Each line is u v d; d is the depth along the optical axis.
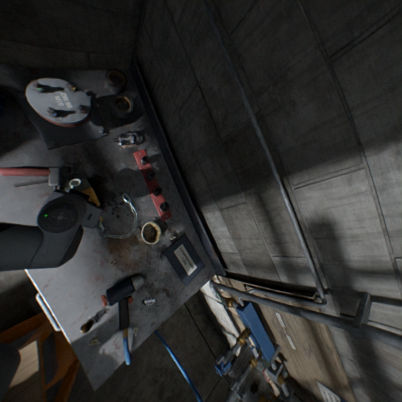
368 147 0.405
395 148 0.368
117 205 0.862
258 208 0.733
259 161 0.646
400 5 0.296
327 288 0.635
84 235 0.757
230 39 0.554
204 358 1.770
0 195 0.650
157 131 1.010
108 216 0.828
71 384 1.010
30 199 0.684
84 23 0.756
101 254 0.783
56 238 0.456
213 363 1.814
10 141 0.686
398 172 0.378
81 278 0.726
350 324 0.475
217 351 1.868
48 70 0.789
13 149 0.686
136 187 0.936
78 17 0.731
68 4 0.687
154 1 0.729
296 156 0.543
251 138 0.635
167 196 1.036
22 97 0.714
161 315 0.887
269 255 0.794
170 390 1.538
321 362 0.779
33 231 0.459
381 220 0.440
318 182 0.524
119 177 0.890
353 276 0.544
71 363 1.140
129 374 1.392
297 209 0.607
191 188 1.063
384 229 0.441
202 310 1.868
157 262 0.931
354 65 0.366
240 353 1.327
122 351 0.763
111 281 0.786
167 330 1.618
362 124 0.397
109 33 0.837
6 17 0.669
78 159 0.792
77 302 0.707
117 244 0.831
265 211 0.712
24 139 0.706
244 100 0.542
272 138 0.583
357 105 0.391
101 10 0.744
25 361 0.731
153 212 0.970
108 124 0.896
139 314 0.828
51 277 0.679
